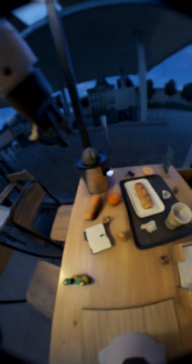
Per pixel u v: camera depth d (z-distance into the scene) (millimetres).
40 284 387
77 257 296
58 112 159
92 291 205
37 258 874
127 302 165
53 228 695
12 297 488
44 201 1582
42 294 341
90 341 81
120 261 264
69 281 216
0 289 521
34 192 618
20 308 415
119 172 606
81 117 521
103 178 437
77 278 223
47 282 400
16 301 250
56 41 187
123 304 163
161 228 307
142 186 430
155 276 202
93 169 378
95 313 147
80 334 102
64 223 717
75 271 259
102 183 454
